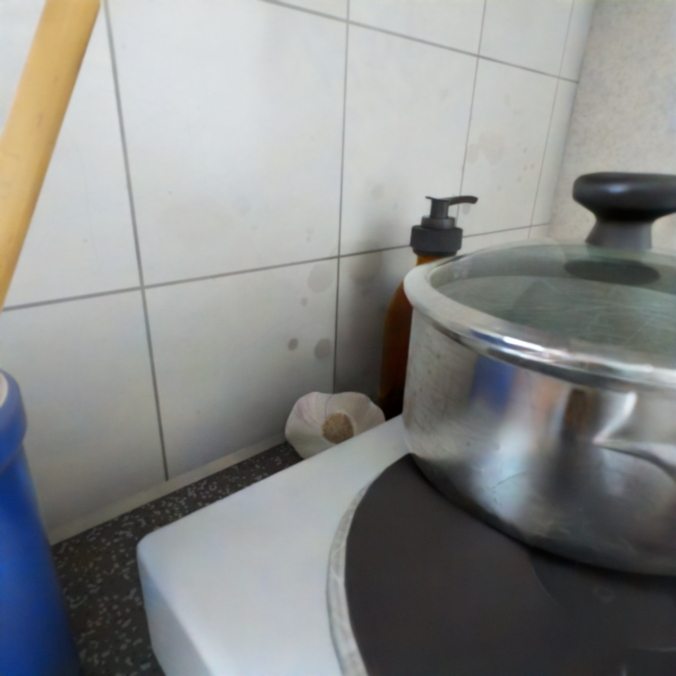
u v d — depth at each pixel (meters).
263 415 0.359
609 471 0.146
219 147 0.271
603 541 0.155
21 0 0.195
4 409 0.139
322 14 0.288
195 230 0.277
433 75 0.367
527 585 0.154
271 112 0.286
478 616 0.143
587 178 0.178
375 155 0.352
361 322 0.401
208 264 0.289
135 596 0.243
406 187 0.386
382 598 0.148
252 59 0.268
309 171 0.317
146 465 0.304
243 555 0.175
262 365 0.343
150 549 0.178
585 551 0.159
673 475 0.112
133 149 0.241
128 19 0.222
